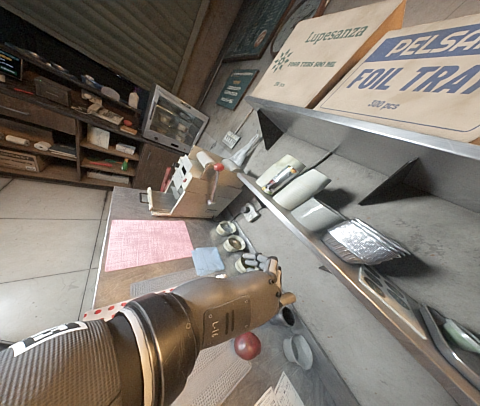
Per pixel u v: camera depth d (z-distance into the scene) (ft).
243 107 3.270
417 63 0.789
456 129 0.658
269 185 1.501
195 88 5.166
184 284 0.353
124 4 3.278
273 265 0.560
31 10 2.959
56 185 4.354
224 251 2.359
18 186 3.776
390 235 1.321
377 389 1.257
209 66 4.800
